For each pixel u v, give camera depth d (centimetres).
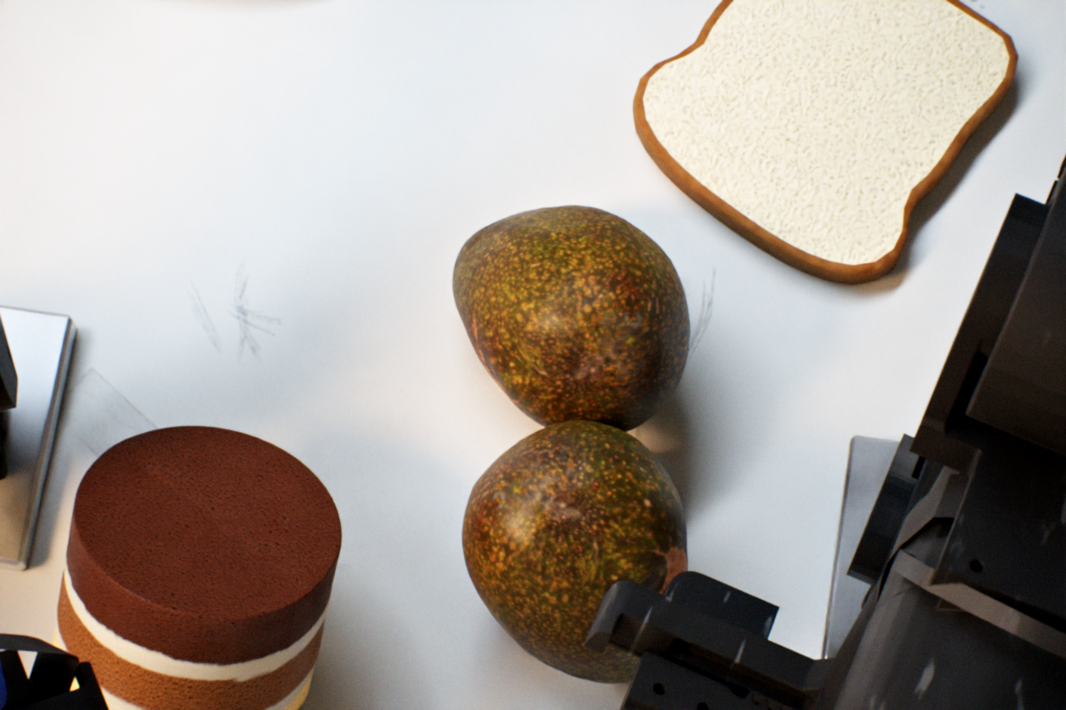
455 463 106.7
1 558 104.6
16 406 96.1
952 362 65.1
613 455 98.2
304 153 109.8
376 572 105.7
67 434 107.1
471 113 110.2
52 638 105.1
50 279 108.6
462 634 105.1
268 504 98.7
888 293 108.3
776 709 77.4
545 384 100.8
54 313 107.1
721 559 105.7
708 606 80.5
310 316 108.2
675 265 108.6
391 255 108.8
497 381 103.6
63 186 109.6
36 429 105.8
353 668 104.8
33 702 88.0
